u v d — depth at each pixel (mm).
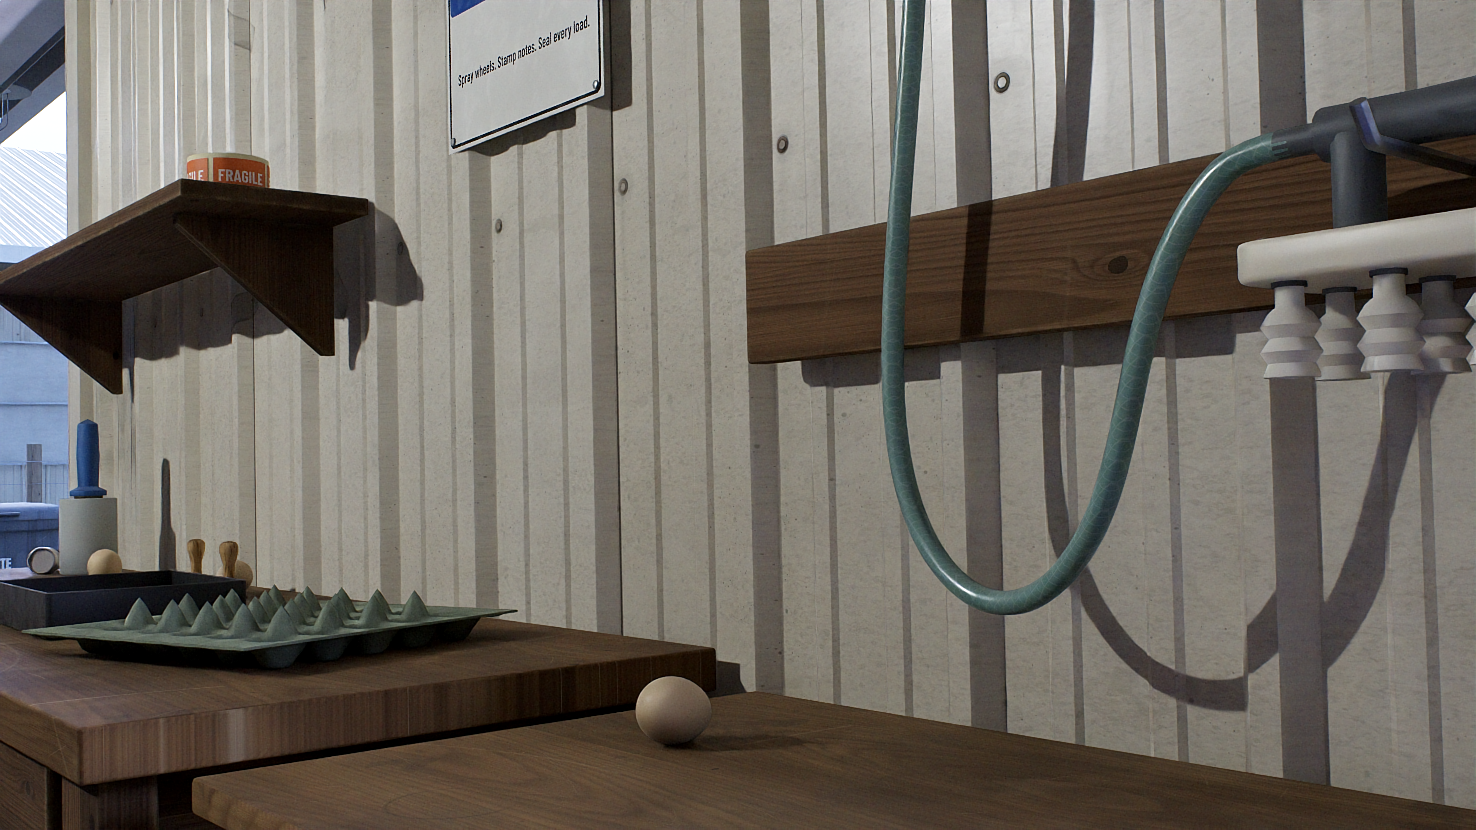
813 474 1114
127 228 1744
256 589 1906
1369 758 773
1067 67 931
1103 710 907
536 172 1442
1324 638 793
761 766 846
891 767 835
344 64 1801
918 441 1033
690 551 1242
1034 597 823
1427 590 747
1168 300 822
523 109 1419
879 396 1061
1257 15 805
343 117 1803
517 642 1243
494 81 1463
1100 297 858
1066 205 878
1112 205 852
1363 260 631
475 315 1507
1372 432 772
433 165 1614
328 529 1835
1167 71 872
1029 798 751
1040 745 890
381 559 1675
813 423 1114
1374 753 771
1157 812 715
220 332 2142
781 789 785
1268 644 799
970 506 972
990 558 973
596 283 1331
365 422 1748
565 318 1399
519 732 975
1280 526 796
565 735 960
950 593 983
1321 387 795
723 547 1207
